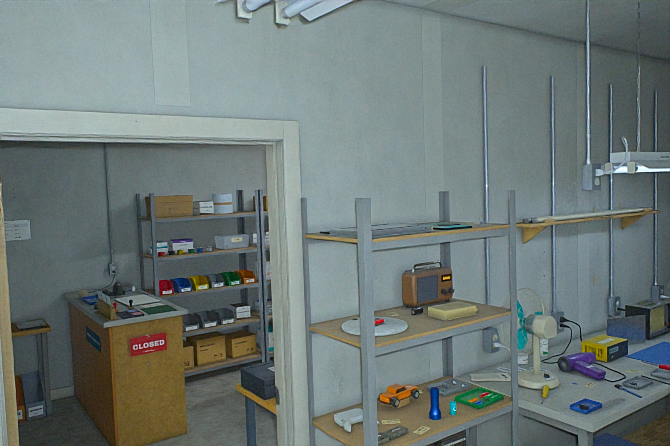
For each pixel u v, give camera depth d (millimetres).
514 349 2359
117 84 1792
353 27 2321
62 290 5132
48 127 1670
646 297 3803
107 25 1769
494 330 2826
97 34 1753
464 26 2701
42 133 1663
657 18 2826
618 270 3585
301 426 2219
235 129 2017
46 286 5055
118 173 5382
